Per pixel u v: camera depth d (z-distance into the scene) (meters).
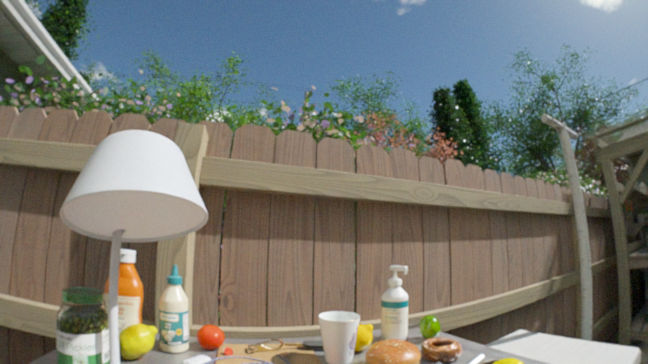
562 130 0.950
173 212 0.297
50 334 0.428
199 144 0.675
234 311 0.681
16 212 0.482
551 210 1.324
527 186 1.323
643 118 1.236
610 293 1.648
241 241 0.740
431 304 0.907
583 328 0.731
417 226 0.964
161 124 0.728
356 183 0.872
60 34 6.449
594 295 1.480
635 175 1.337
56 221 0.537
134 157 0.239
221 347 0.468
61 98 1.255
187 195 0.269
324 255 0.816
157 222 0.310
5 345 0.372
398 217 0.943
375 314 0.824
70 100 1.481
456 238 1.021
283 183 0.787
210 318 0.650
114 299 0.276
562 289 1.218
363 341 0.488
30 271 0.468
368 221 0.898
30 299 0.448
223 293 0.684
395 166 0.993
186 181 0.287
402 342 0.427
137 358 0.340
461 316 0.898
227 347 0.445
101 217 0.248
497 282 1.059
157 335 0.470
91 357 0.239
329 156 0.906
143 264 0.620
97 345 0.254
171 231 0.355
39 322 0.422
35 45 1.262
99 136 0.641
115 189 0.202
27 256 0.473
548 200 1.332
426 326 0.548
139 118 0.703
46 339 0.440
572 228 1.464
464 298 0.968
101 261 0.571
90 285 0.541
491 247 1.090
